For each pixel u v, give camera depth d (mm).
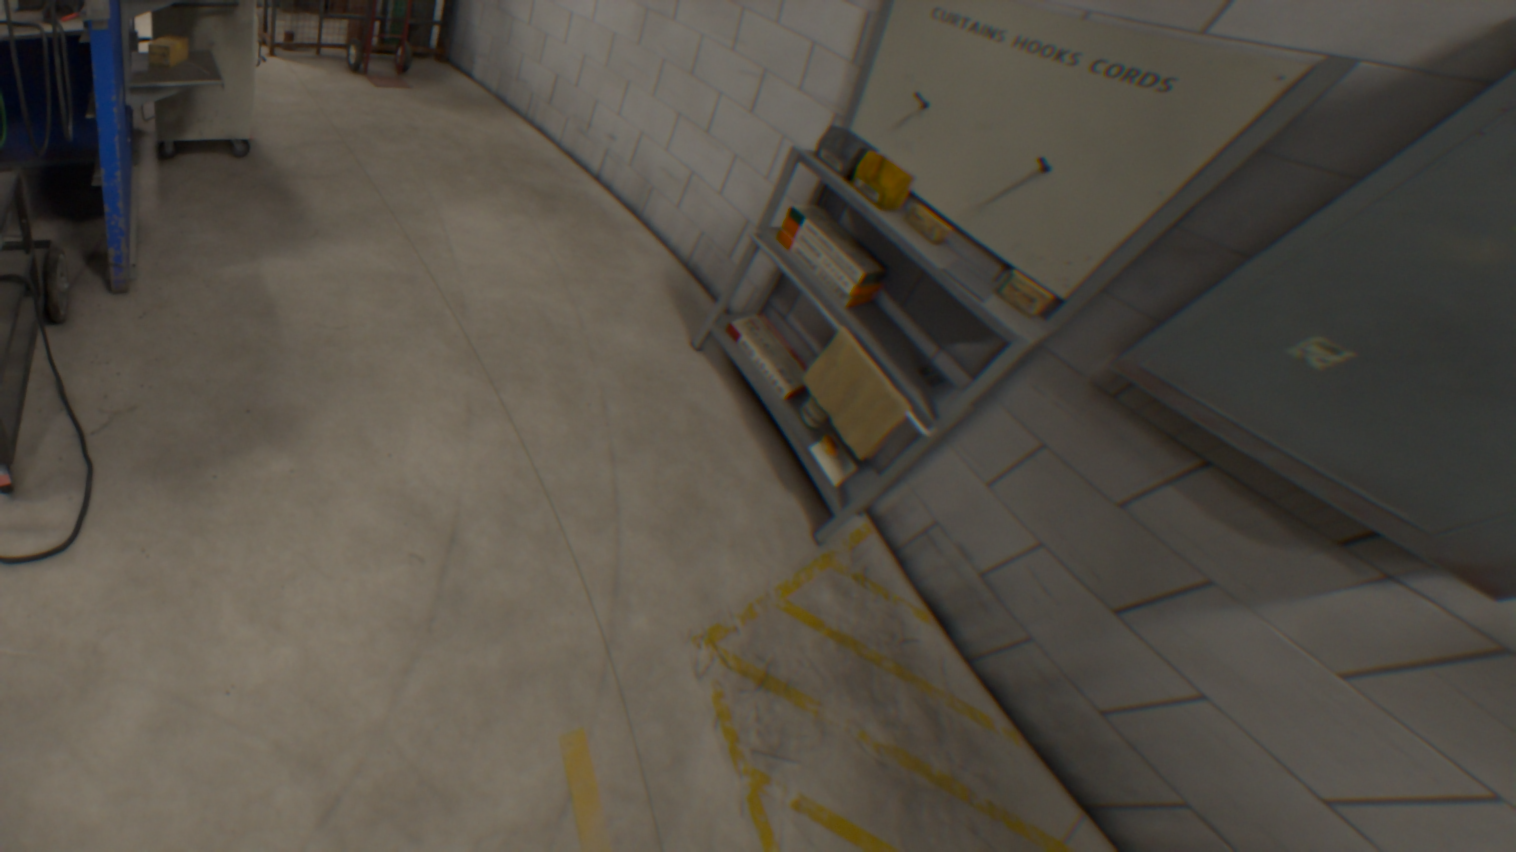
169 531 1276
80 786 801
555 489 1218
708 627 760
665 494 1109
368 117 3207
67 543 1248
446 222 2273
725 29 1473
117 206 1793
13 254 1660
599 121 2474
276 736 862
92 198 2554
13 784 800
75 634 1074
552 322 1729
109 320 1900
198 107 2611
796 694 494
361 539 1208
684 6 1693
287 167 2715
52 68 2542
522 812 602
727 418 1240
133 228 2333
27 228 1601
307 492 1332
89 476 1401
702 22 1603
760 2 1236
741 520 948
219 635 1057
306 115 3240
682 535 992
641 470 1194
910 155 652
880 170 762
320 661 983
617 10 2174
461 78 3843
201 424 1534
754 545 870
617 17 2186
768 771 402
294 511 1292
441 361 1645
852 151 875
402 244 2160
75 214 2451
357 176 2622
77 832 721
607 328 1669
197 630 1070
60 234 2332
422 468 1346
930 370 558
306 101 3424
